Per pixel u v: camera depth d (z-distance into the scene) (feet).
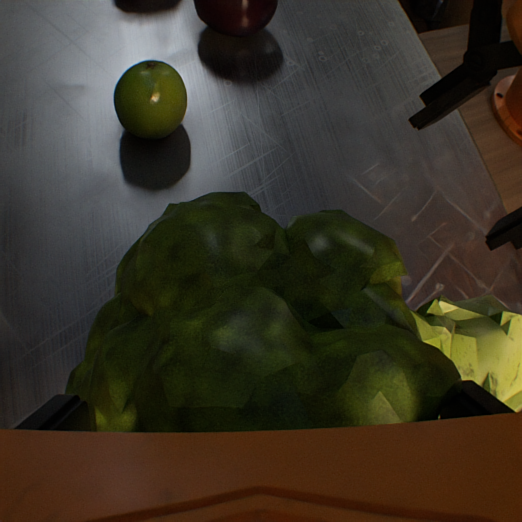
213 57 1.385
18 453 0.202
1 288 1.075
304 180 1.239
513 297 1.156
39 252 1.116
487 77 0.816
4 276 1.086
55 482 0.176
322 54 1.421
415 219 1.220
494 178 1.973
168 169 1.225
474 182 1.281
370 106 1.353
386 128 1.326
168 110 1.157
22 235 1.129
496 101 2.110
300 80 1.371
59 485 0.174
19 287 1.079
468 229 1.221
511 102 2.058
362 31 1.479
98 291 1.091
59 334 1.046
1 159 1.208
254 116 1.308
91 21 1.425
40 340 1.037
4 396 0.982
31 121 1.260
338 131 1.308
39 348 1.030
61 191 1.182
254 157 1.256
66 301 1.076
